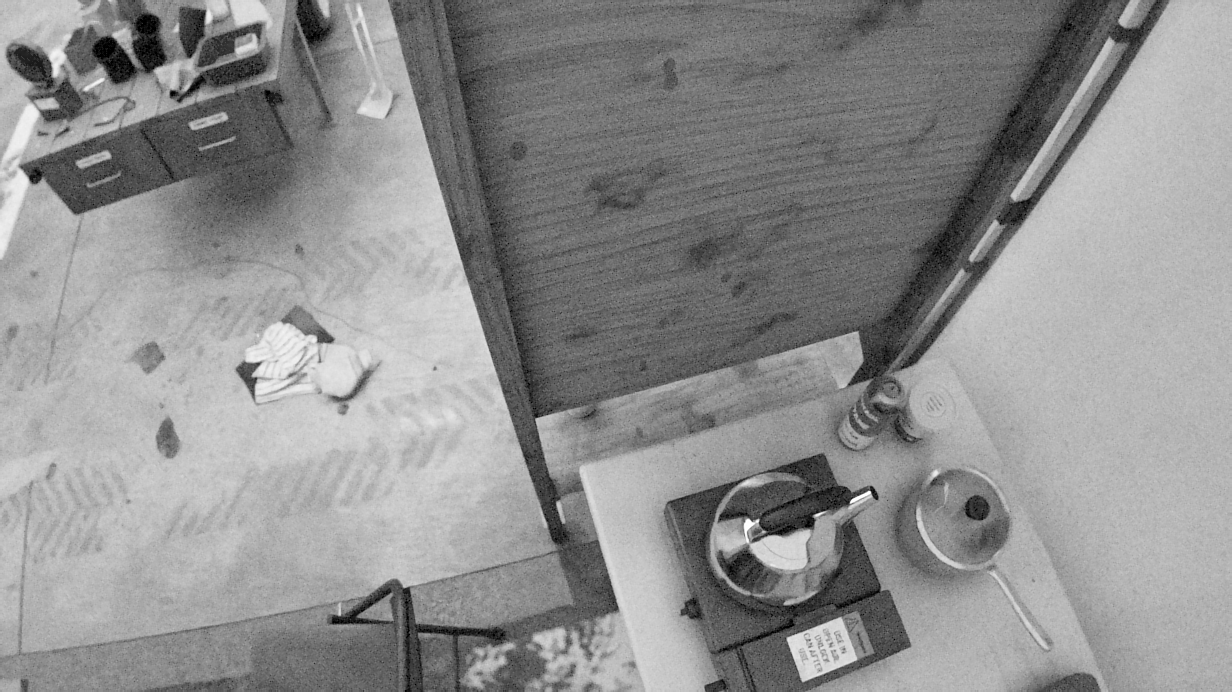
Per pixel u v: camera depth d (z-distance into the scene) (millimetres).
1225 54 585
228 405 1977
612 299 898
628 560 1019
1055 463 1074
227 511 1789
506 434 1927
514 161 637
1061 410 1039
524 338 919
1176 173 709
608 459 1113
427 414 1961
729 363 1186
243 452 1891
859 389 1172
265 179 2519
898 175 833
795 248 918
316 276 2245
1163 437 816
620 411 1508
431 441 1915
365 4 3216
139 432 1921
